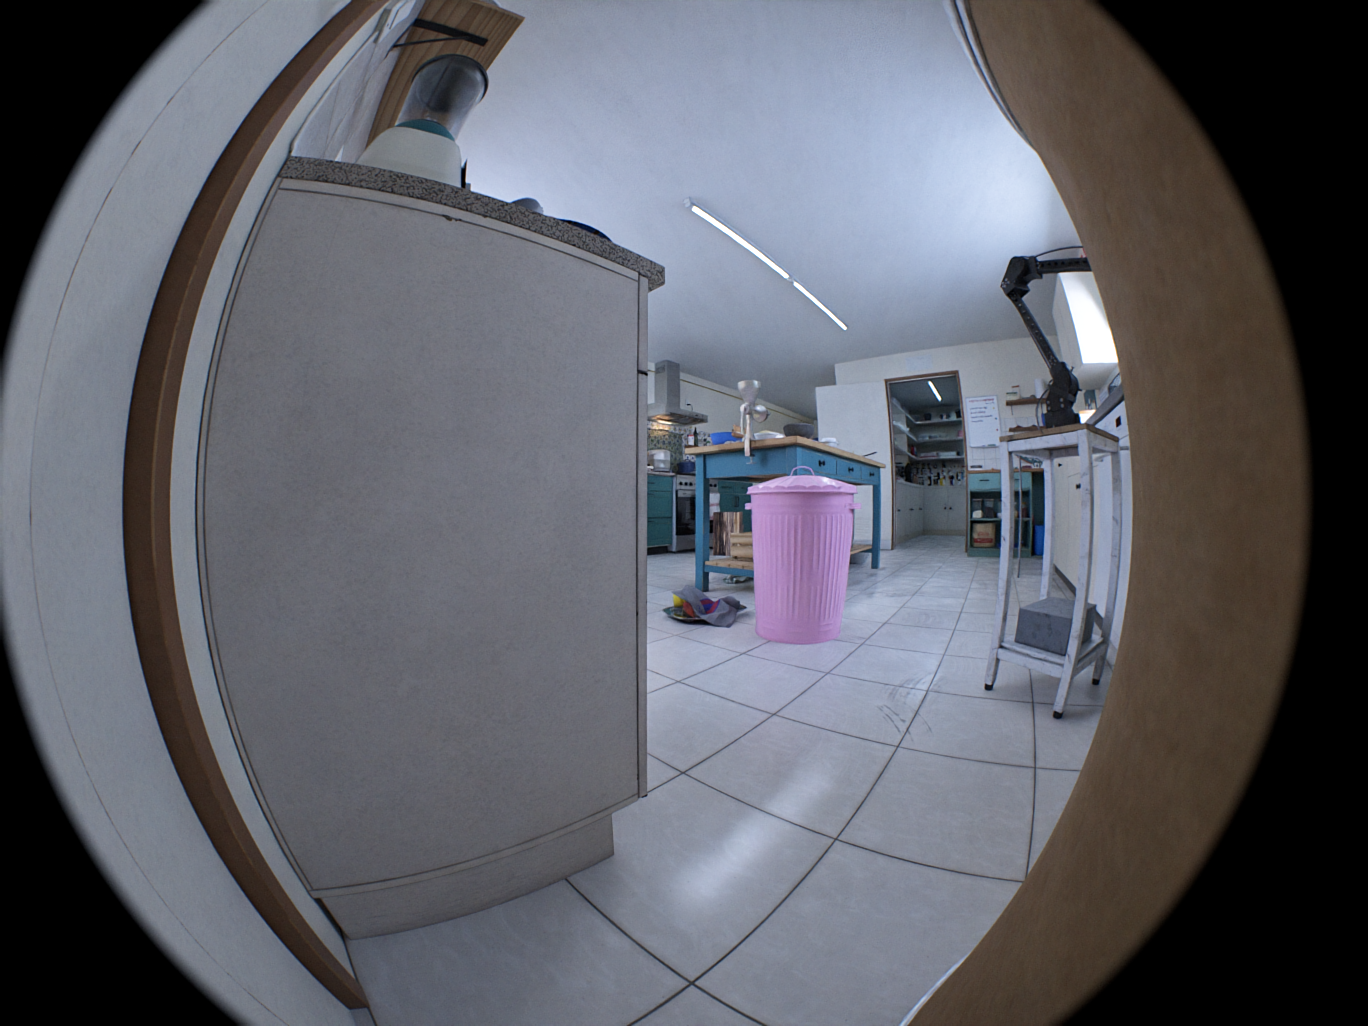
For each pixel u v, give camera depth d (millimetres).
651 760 780
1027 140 155
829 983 199
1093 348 1451
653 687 1180
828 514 1494
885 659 1248
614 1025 170
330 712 266
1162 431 77
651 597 2476
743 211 2234
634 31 915
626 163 1816
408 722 320
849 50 857
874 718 862
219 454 209
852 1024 126
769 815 568
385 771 293
